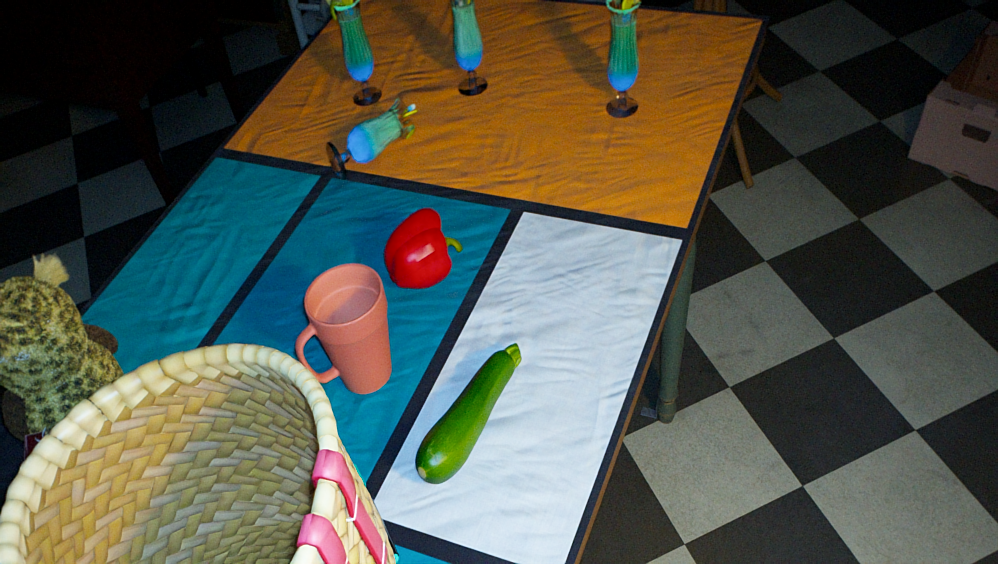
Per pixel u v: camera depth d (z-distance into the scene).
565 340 0.957
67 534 0.564
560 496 0.839
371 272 0.893
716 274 2.108
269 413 0.607
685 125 1.152
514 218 1.089
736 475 1.769
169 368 0.565
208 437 0.628
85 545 0.584
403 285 1.012
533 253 1.047
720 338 1.988
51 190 2.717
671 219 1.048
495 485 0.857
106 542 0.605
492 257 1.053
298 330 1.025
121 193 2.655
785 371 1.906
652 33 1.293
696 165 1.101
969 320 1.919
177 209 1.199
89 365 0.900
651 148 1.133
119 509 0.609
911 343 1.904
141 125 2.378
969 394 1.805
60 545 0.557
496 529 0.827
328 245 1.109
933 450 1.739
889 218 2.138
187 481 0.646
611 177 1.110
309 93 1.327
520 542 0.815
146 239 1.168
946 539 1.624
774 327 1.985
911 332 1.922
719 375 1.925
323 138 1.251
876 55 2.537
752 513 1.713
